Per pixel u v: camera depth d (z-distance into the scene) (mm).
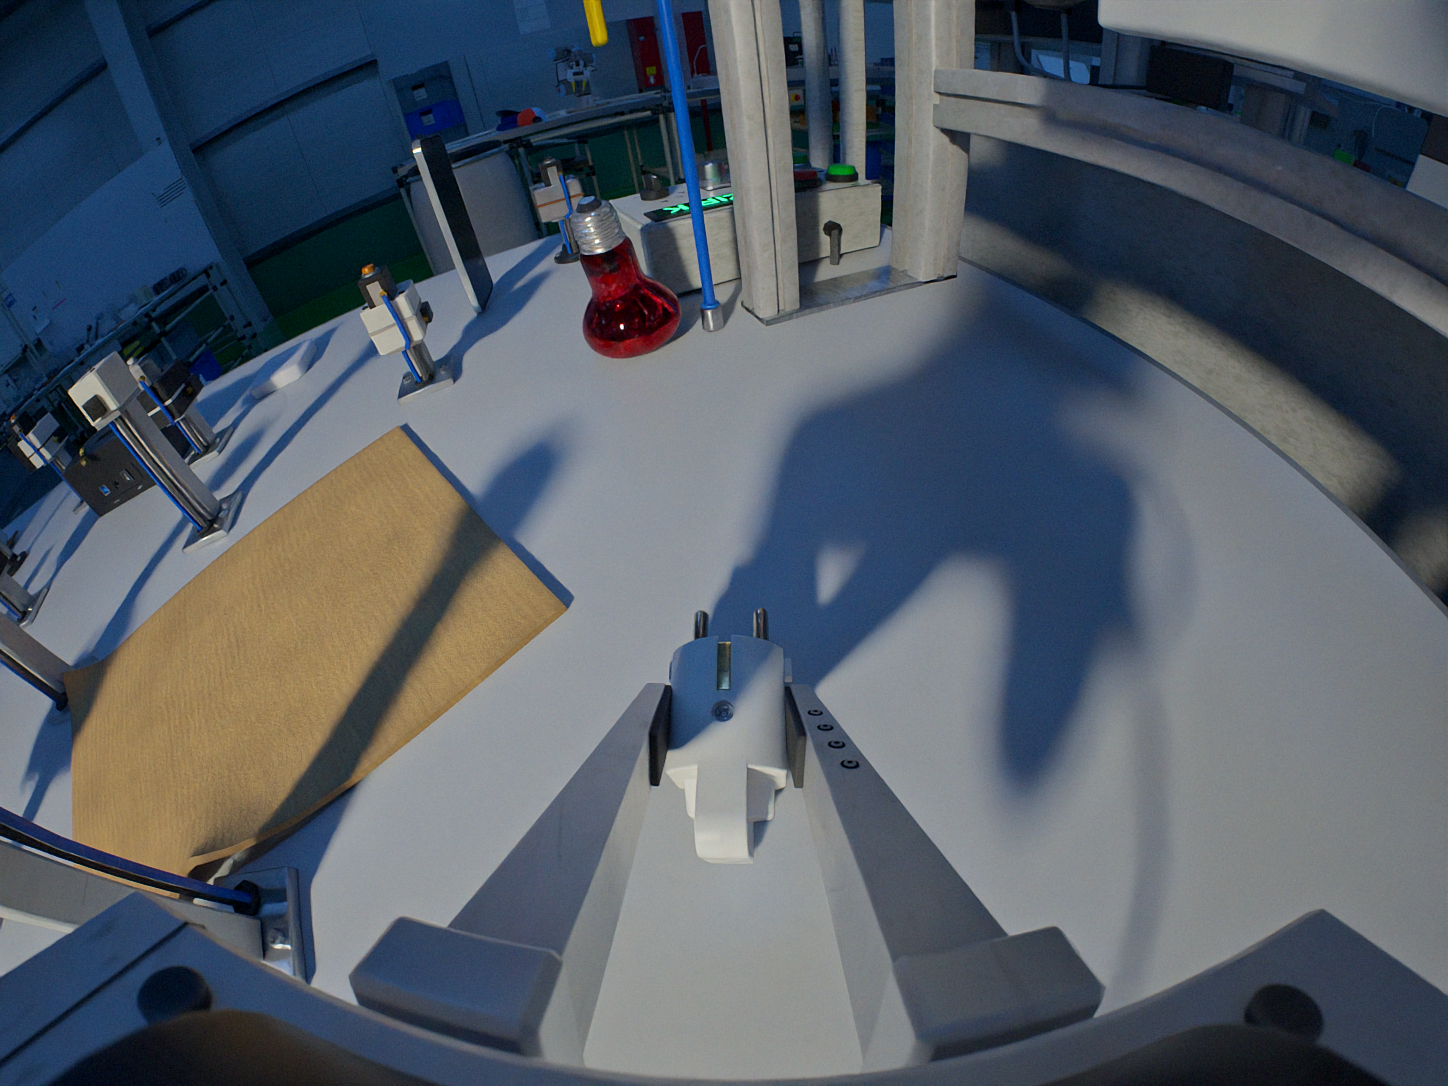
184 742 152
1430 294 63
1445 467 133
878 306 334
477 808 139
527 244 583
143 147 2348
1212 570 153
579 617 188
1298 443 254
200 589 221
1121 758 118
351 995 92
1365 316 170
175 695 170
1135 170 164
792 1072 79
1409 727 77
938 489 208
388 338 299
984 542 185
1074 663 144
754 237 289
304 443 321
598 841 63
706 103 4430
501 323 403
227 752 148
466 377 342
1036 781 121
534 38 3701
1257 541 156
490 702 166
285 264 3995
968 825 118
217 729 157
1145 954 77
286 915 104
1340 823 73
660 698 125
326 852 126
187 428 322
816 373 282
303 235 3995
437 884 121
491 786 144
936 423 239
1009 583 171
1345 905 55
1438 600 99
